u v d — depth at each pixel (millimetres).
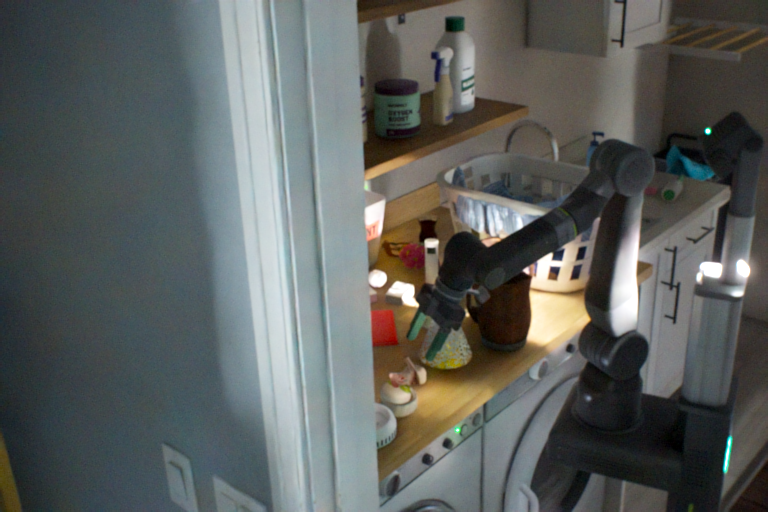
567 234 1786
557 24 3088
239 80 964
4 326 1692
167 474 1425
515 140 3300
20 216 1482
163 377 1337
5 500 1759
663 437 1996
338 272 1078
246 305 1126
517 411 2296
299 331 1070
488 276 1721
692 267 3367
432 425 1859
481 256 1742
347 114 1037
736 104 3995
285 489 1190
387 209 2798
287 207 1006
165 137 1121
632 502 3103
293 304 1055
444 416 1888
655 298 3143
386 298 2368
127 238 1270
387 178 2785
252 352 1153
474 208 2417
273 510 1252
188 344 1255
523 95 3265
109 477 1599
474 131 2452
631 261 1889
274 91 949
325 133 1001
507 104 2656
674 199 3216
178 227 1171
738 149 1678
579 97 3587
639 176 1796
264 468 1230
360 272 1128
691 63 4069
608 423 2016
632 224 1852
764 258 4147
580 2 3003
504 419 2253
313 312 1078
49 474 1796
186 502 1414
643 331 3150
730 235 1782
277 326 1077
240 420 1230
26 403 1750
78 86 1220
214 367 1229
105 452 1574
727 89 4000
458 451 2115
